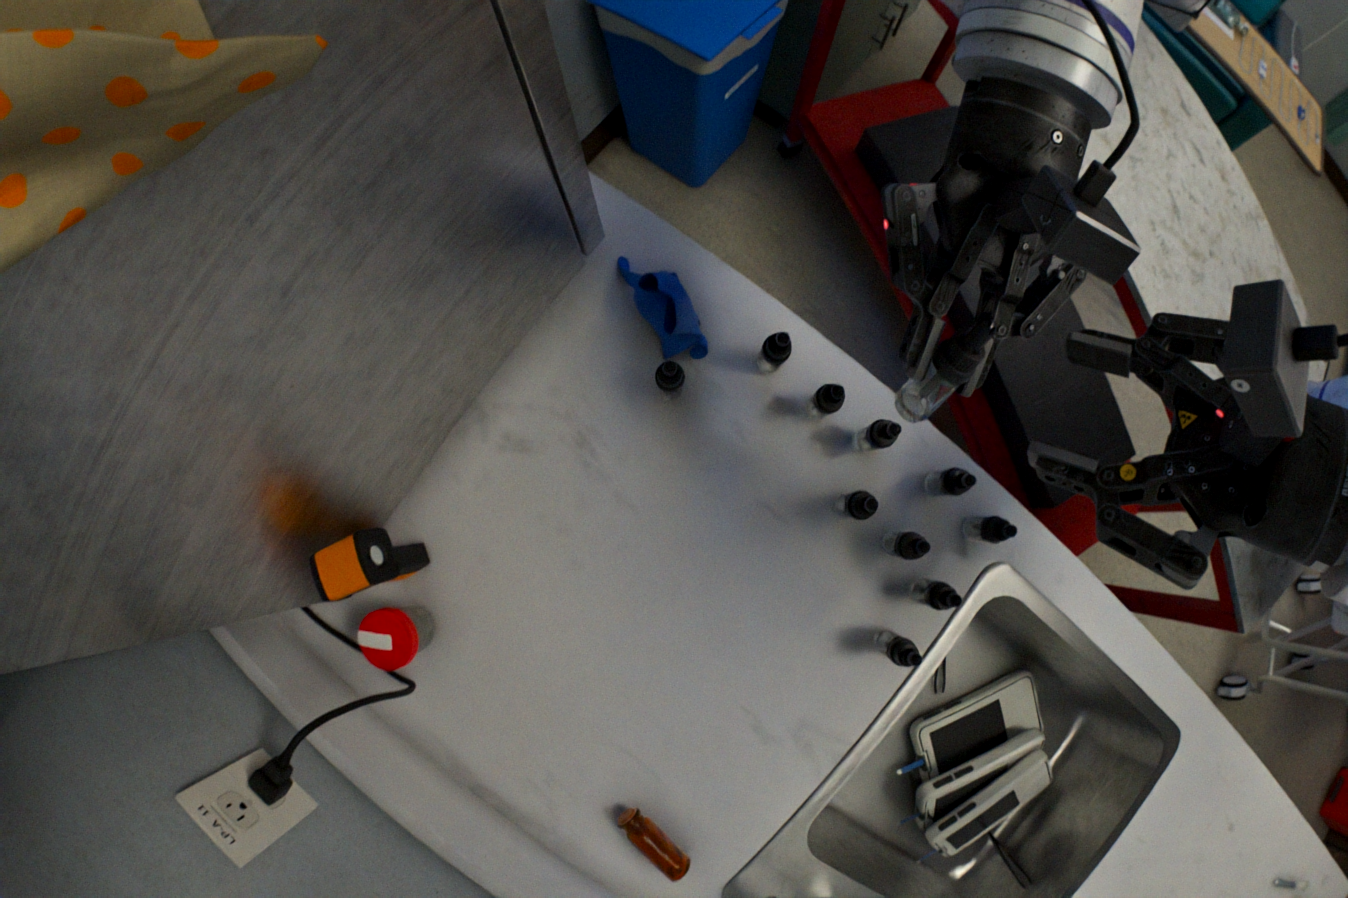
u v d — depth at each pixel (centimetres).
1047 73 21.2
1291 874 51.4
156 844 23.8
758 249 152.4
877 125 121.8
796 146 149.4
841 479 56.8
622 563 56.2
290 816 35.7
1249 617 58.8
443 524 56.4
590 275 58.3
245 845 29.7
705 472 56.8
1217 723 54.3
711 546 56.3
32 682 23.6
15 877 12.7
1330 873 50.7
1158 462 21.3
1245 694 131.7
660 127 132.1
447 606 55.8
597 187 59.1
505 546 56.3
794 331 57.9
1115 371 26.2
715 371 57.6
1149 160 63.9
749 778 54.6
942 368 30.6
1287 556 17.3
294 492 36.6
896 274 30.6
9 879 12.2
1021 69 22.3
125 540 22.6
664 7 95.0
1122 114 64.5
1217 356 21.8
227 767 34.6
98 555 20.9
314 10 15.3
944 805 65.2
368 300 31.6
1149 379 24.8
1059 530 124.9
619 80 121.7
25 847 14.7
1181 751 54.1
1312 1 100.7
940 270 30.3
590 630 55.7
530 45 27.5
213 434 25.7
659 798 54.4
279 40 10.6
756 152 154.7
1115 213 20.5
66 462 16.7
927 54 158.4
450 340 43.8
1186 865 52.6
